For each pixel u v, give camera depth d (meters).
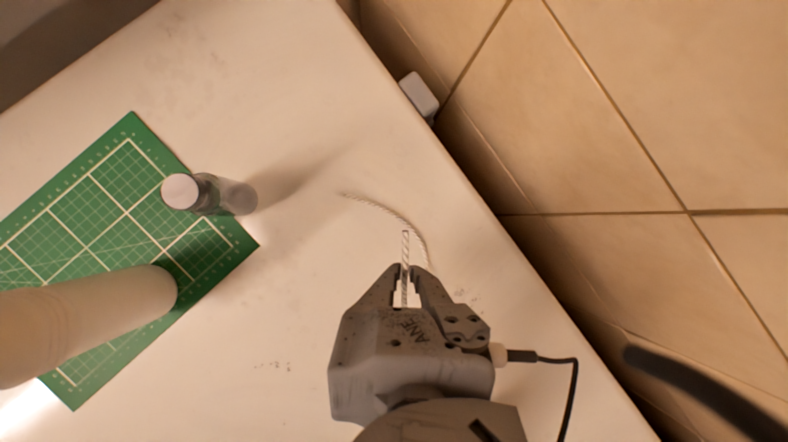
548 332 0.345
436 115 0.502
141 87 0.303
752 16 0.131
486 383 0.119
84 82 0.299
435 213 0.330
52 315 0.187
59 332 0.188
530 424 0.347
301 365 0.324
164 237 0.307
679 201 0.223
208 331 0.315
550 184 0.348
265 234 0.317
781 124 0.146
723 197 0.193
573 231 0.372
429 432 0.100
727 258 0.218
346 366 0.120
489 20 0.262
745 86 0.148
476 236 0.335
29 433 0.305
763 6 0.127
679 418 0.470
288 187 0.317
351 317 0.145
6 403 0.302
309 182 0.319
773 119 0.148
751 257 0.203
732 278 0.228
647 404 0.547
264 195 0.315
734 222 0.197
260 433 0.323
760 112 0.150
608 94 0.215
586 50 0.205
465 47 0.315
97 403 0.309
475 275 0.336
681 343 0.335
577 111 0.246
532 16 0.224
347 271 0.325
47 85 0.297
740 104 0.155
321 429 0.328
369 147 0.322
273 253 0.318
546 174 0.341
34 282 0.299
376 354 0.116
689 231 0.230
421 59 0.413
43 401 0.305
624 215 0.280
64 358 0.198
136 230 0.305
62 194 0.298
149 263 0.307
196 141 0.309
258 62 0.311
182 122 0.307
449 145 0.535
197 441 0.318
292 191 0.318
